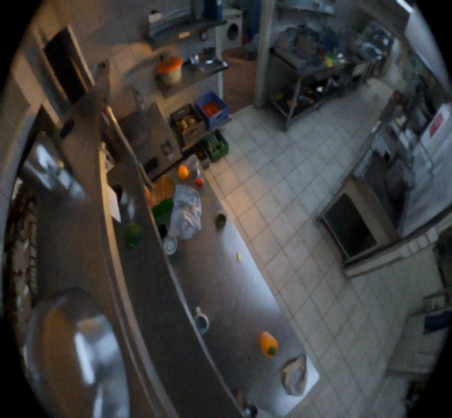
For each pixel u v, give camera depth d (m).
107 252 0.227
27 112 0.243
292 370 0.664
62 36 0.299
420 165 1.010
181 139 1.800
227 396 0.424
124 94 1.205
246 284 0.891
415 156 1.253
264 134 2.548
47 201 0.229
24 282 0.866
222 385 0.441
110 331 0.176
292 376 0.660
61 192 0.258
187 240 0.995
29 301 0.801
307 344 1.427
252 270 0.920
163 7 0.986
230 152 2.408
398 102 2.068
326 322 1.495
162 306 0.547
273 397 0.638
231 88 3.078
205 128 1.892
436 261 1.437
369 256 1.262
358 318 1.451
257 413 0.605
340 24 2.261
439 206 0.467
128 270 0.595
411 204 0.924
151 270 0.599
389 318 1.352
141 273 0.593
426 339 0.658
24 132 0.231
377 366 1.134
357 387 1.097
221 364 0.726
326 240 1.866
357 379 1.143
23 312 0.714
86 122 0.377
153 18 0.866
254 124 2.639
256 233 1.936
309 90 2.767
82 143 0.338
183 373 0.455
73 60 0.415
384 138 1.421
